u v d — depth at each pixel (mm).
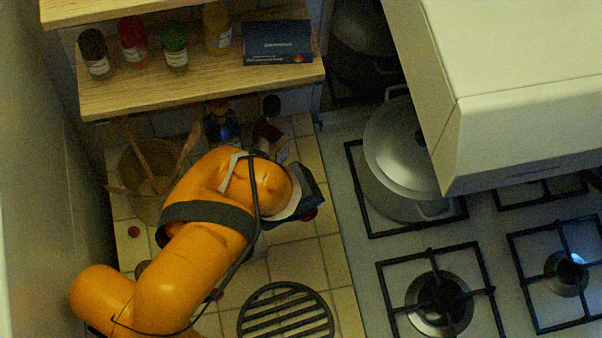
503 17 776
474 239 1565
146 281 891
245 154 1046
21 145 941
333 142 1640
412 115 1457
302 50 1174
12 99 932
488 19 774
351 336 1431
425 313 1472
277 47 1174
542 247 1563
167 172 1518
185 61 1154
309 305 1452
